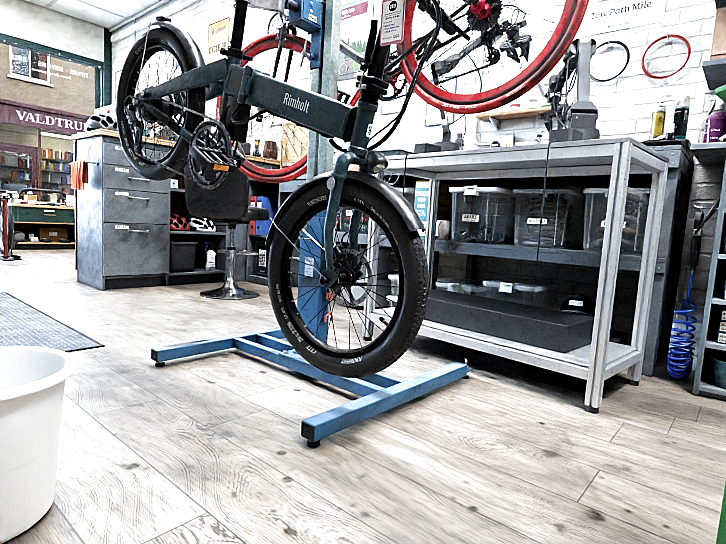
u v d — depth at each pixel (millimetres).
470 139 3065
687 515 966
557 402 1573
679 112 2097
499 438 1272
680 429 1408
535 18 2756
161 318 2448
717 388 1704
